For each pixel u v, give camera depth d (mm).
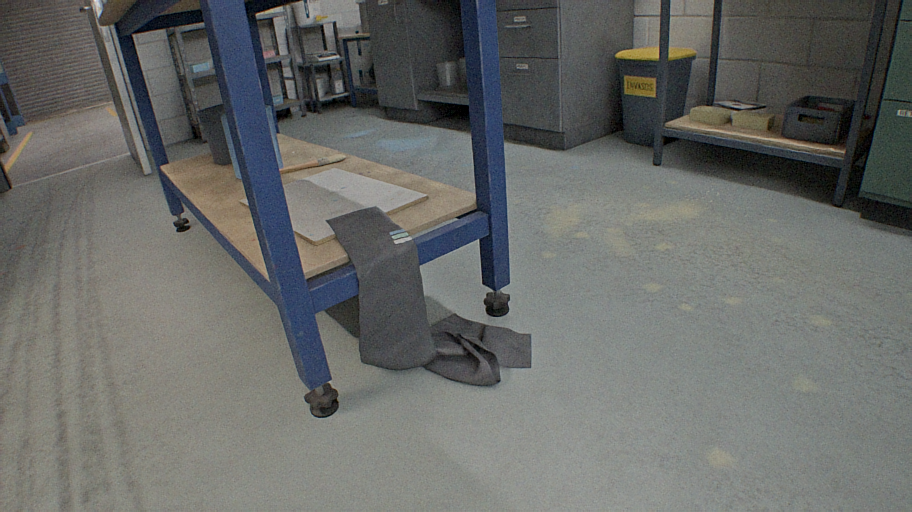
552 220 1653
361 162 1477
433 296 1299
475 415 906
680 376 929
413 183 1248
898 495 628
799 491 666
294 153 1683
